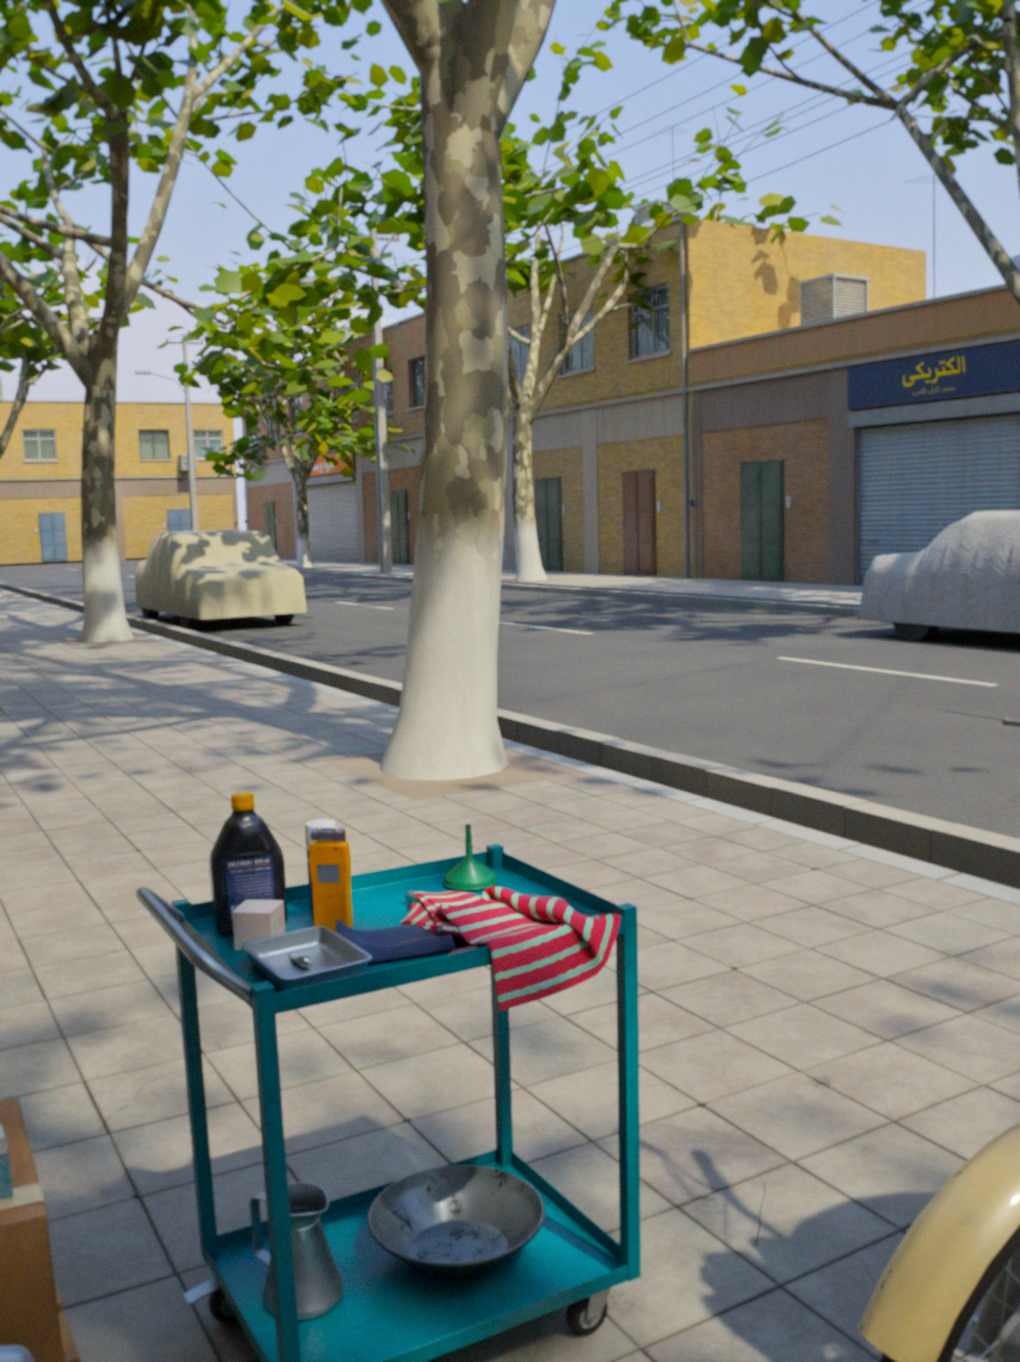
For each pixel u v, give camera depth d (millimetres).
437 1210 2093
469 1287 1906
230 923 1853
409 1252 1996
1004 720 1777
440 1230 2058
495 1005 2233
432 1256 1983
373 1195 2161
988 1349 1382
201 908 1946
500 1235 2039
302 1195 1906
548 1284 1909
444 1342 1747
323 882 1861
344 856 1850
